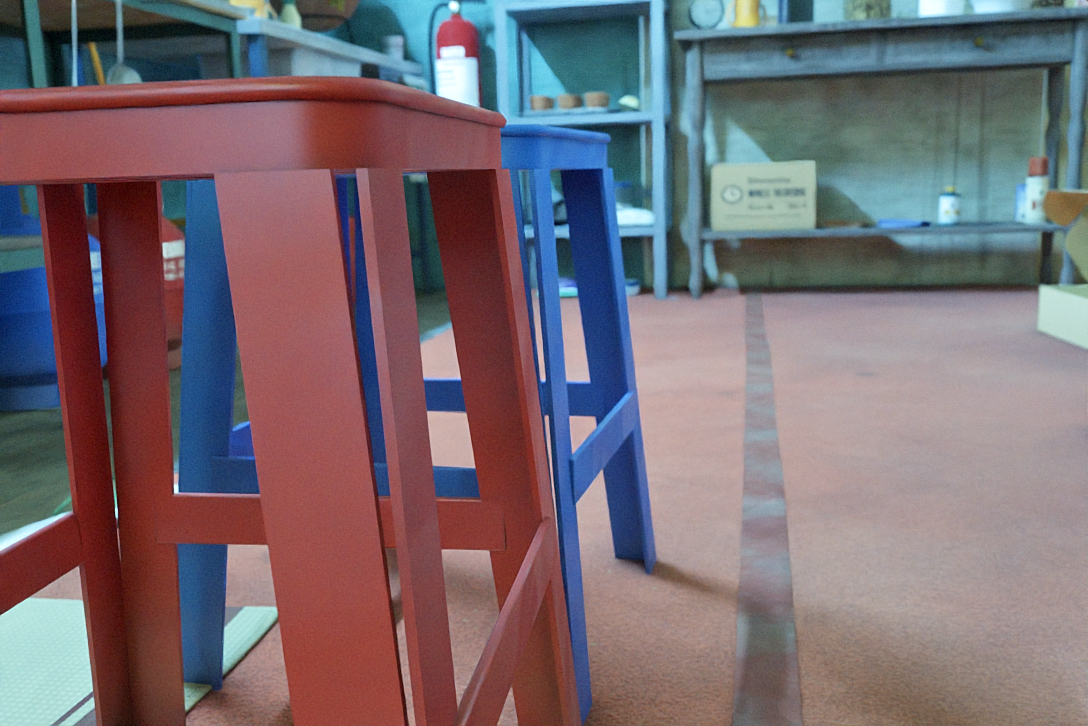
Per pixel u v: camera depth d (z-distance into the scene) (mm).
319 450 341
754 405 1683
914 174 3205
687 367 2032
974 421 1537
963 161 3170
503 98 3109
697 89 2974
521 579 517
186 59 2722
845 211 3267
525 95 3390
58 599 982
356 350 337
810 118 3236
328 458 341
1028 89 3097
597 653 835
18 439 1619
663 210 3075
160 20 2185
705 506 1190
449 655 385
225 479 771
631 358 970
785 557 1024
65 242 614
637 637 861
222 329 759
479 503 649
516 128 685
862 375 1899
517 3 3052
